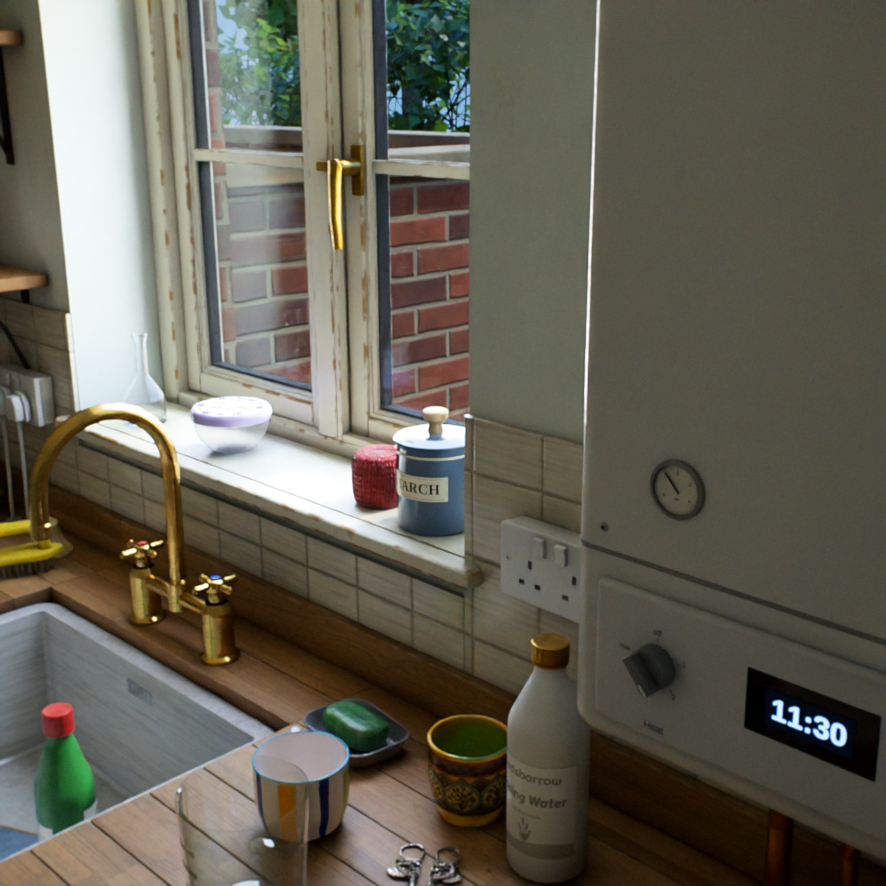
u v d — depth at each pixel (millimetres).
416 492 1448
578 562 1215
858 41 657
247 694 1522
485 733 1297
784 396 732
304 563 1618
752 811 1158
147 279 2043
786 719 770
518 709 1138
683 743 835
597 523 860
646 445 815
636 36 755
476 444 1334
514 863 1173
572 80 1151
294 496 1607
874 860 1083
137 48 1948
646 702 852
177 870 1186
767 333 732
